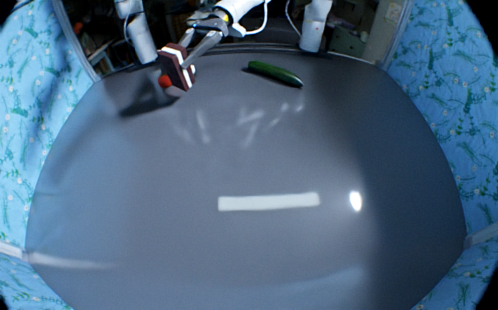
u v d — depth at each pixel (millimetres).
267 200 273
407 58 403
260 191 282
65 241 210
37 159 302
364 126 358
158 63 570
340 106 396
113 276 193
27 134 237
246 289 199
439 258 146
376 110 396
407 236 205
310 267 211
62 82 390
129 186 290
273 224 251
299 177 292
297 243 233
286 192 279
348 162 304
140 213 262
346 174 291
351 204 259
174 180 296
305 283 198
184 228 250
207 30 295
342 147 324
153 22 1883
